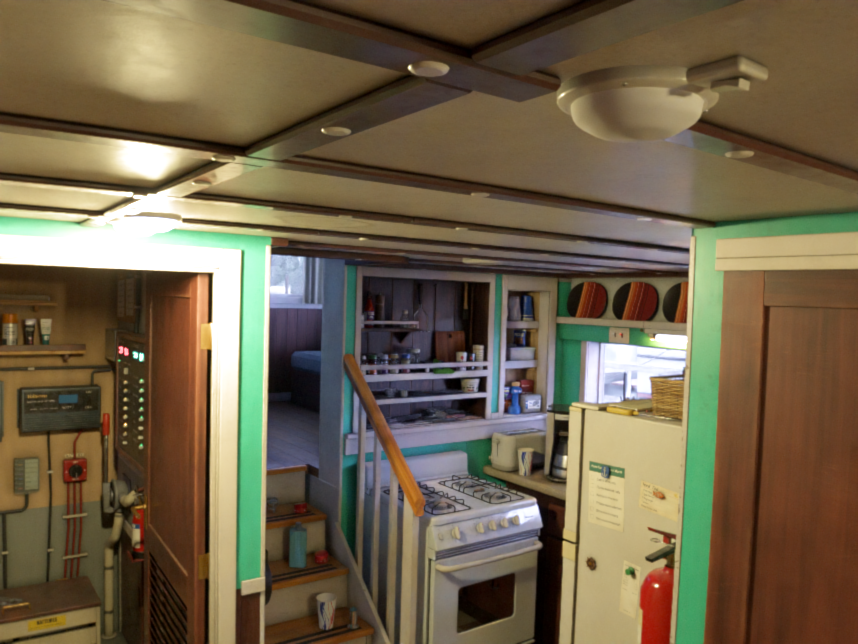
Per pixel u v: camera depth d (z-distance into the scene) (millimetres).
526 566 3186
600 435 2005
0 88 599
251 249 2078
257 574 2134
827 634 1174
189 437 2137
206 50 499
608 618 1973
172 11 400
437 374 3618
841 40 437
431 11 421
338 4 415
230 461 2056
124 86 591
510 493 3320
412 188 1111
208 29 458
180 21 445
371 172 931
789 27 421
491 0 403
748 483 1291
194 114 682
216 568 2056
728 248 1317
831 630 1168
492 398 3860
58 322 3431
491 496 3154
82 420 3425
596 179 977
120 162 946
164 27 456
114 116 695
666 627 1572
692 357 1446
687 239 1792
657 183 990
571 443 2096
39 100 638
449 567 2857
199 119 702
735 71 476
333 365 3377
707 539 1412
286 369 5721
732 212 1258
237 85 583
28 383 3364
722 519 1334
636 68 503
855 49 450
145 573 2696
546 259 2819
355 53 465
